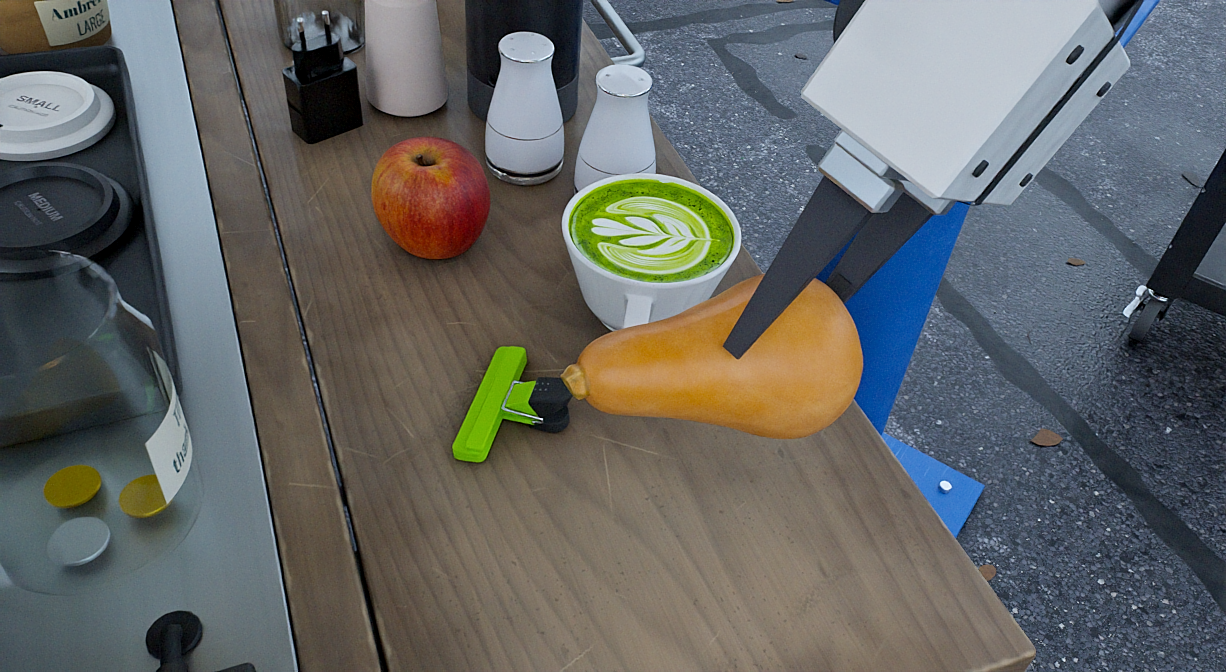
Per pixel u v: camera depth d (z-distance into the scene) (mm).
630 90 625
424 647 453
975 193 369
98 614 455
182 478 462
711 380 399
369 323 592
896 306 1260
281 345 575
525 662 451
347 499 508
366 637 454
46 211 616
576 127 753
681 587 484
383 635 456
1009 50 316
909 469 1722
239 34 804
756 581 489
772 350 401
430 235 598
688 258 566
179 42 802
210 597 463
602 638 462
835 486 534
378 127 732
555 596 475
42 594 460
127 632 450
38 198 625
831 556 503
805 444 552
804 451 549
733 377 401
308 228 648
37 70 729
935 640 475
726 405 405
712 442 548
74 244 598
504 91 661
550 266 640
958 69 323
